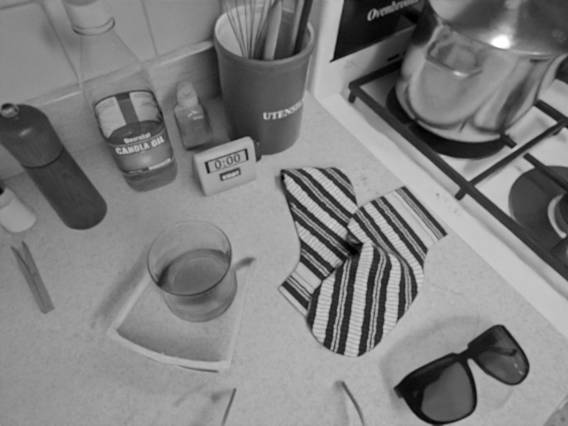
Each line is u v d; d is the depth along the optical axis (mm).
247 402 382
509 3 466
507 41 449
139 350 357
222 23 464
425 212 516
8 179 509
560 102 708
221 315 427
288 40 508
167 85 549
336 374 401
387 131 641
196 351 405
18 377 382
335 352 410
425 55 485
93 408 371
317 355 410
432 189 579
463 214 557
